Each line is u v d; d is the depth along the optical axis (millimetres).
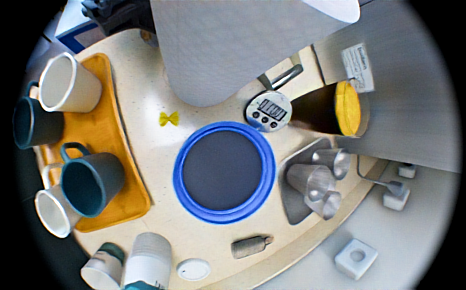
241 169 274
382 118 210
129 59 186
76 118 159
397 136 187
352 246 239
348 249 237
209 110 248
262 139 263
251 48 62
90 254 176
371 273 169
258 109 238
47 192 87
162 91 216
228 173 265
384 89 185
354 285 169
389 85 171
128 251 213
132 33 178
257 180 292
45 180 91
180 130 235
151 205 228
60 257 92
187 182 245
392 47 131
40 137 91
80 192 133
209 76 105
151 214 229
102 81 170
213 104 231
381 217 289
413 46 92
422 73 98
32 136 73
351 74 241
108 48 166
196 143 244
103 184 126
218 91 146
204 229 267
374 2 108
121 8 77
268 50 65
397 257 155
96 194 163
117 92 188
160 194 232
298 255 307
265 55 71
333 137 369
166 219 239
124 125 200
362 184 448
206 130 240
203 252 271
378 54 164
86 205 129
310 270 262
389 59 148
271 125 256
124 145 189
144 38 165
